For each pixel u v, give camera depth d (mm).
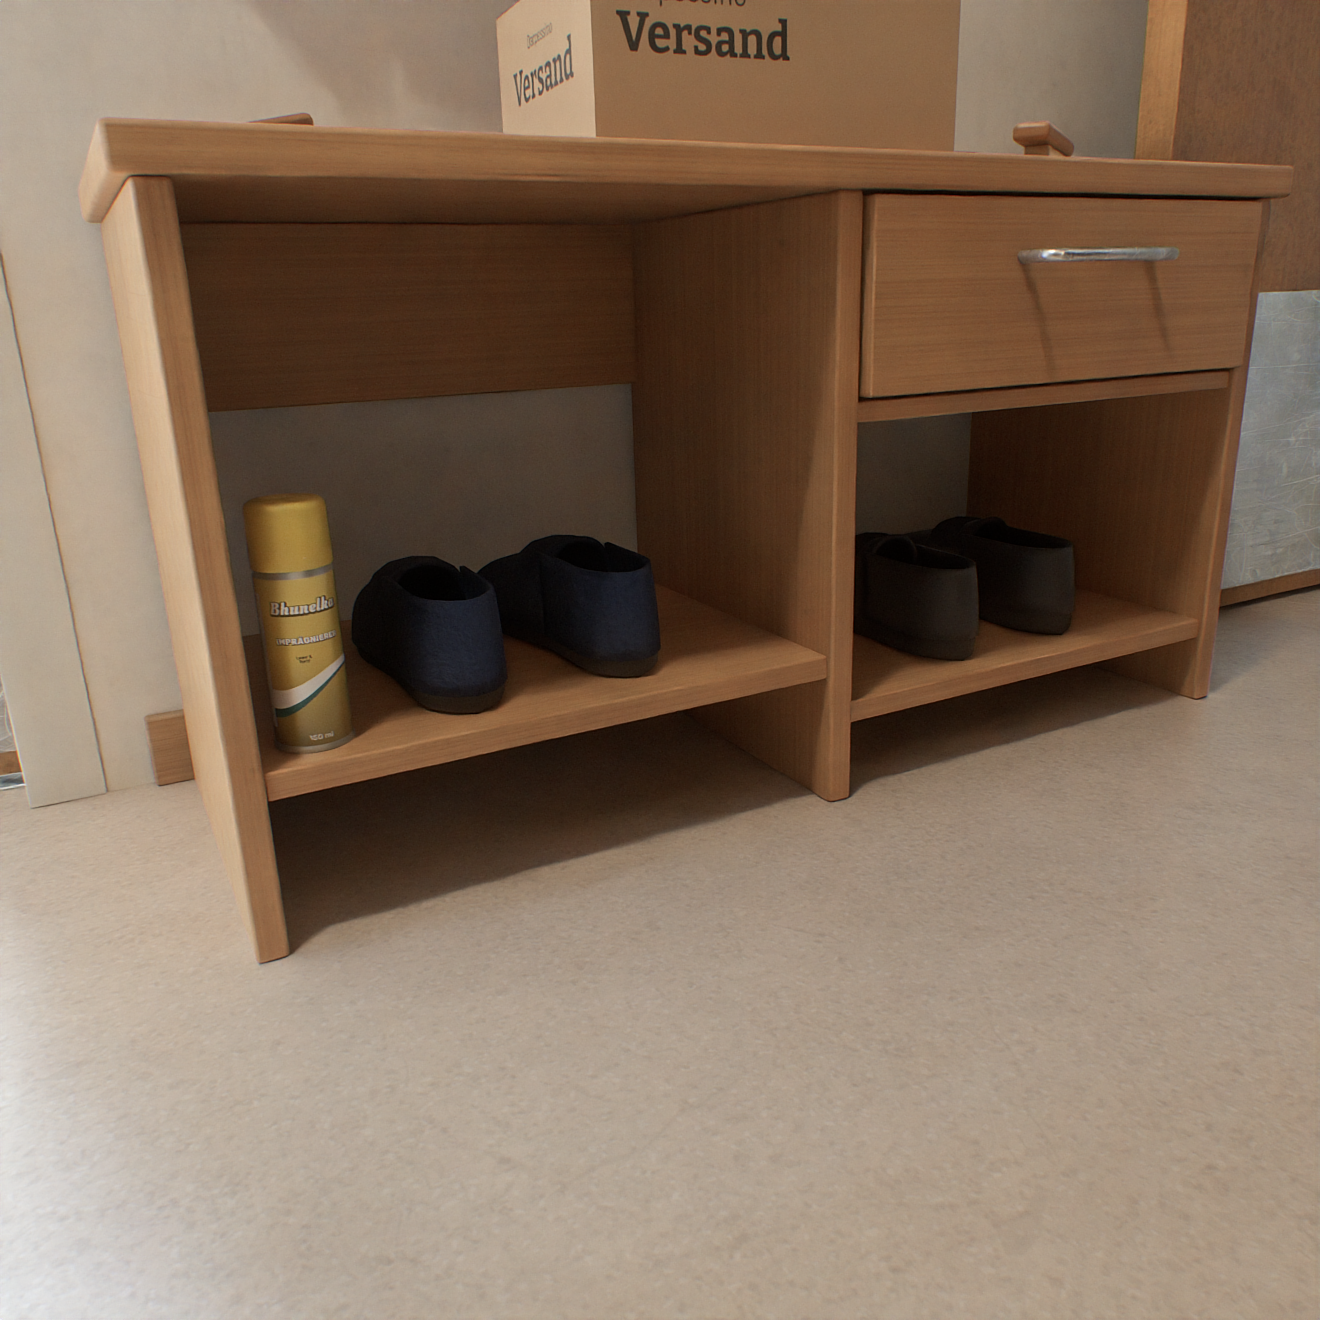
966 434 1248
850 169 700
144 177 530
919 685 865
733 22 689
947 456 1243
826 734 832
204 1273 449
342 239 857
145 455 772
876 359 750
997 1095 534
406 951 669
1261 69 1105
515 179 604
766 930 679
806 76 718
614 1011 606
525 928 689
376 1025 601
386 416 937
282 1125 529
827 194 724
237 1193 489
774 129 718
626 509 1068
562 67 705
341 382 884
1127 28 1209
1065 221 798
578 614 779
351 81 859
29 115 768
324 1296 436
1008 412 1173
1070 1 1164
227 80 819
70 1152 516
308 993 631
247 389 852
